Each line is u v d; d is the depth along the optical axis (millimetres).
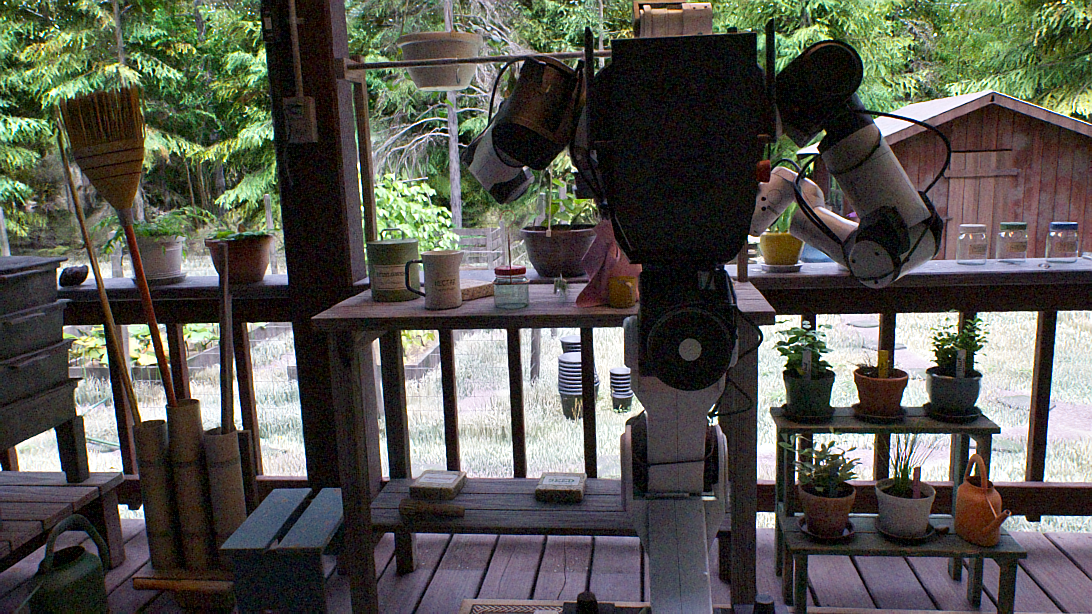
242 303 2445
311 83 2194
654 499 1533
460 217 18805
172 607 2158
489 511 2008
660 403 1404
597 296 1841
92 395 7384
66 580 1961
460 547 2431
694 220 1154
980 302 2211
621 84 1122
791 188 1429
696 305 1132
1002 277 2100
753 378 1732
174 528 2314
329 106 2201
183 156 21729
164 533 2295
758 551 2339
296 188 2254
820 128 1254
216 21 20552
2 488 2302
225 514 2257
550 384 7244
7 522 2072
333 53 2183
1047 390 2273
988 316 9935
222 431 2235
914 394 6762
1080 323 9007
